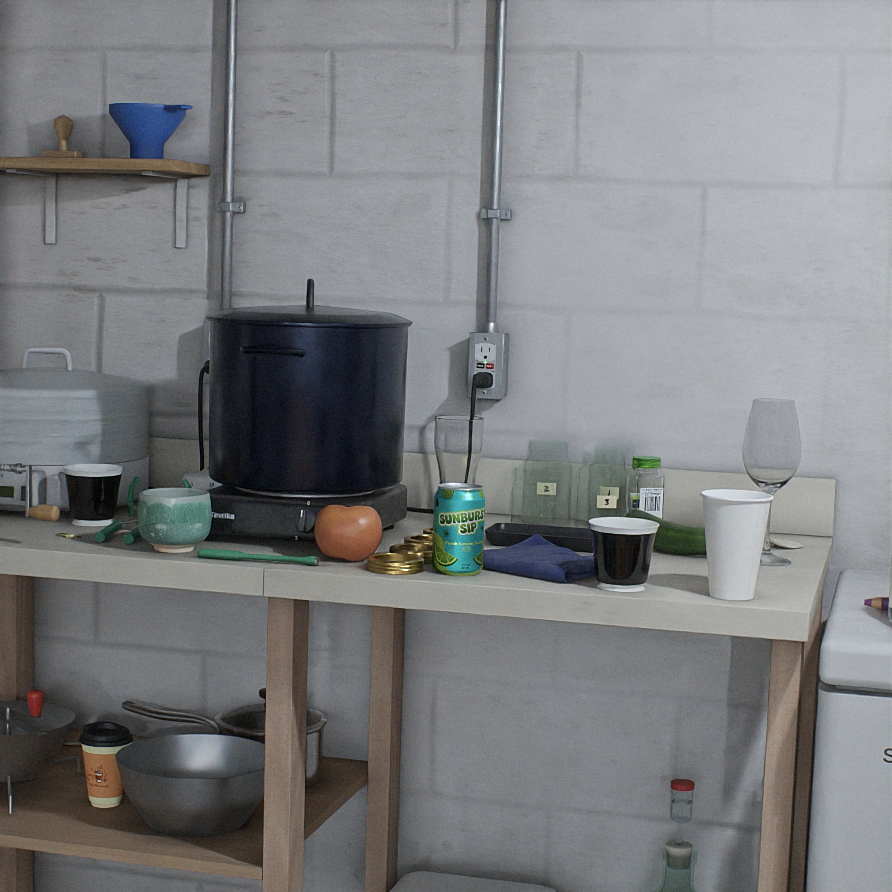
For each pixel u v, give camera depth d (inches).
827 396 107.52
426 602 89.37
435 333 113.35
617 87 108.91
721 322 108.71
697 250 108.65
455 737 115.65
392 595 89.79
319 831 118.72
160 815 99.82
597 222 110.04
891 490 107.09
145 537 94.78
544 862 114.94
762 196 107.34
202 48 115.46
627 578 87.80
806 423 107.99
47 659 122.64
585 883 114.37
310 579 90.83
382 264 113.80
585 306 110.74
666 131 108.42
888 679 83.26
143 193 117.48
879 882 84.44
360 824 117.93
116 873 122.91
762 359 108.29
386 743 113.79
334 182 114.08
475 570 91.15
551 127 110.19
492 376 110.41
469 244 112.23
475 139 111.48
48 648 122.53
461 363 113.11
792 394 108.04
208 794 98.88
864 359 106.75
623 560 87.57
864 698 83.79
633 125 108.89
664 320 109.58
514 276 111.70
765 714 110.35
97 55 117.37
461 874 116.46
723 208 108.00
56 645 122.35
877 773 83.97
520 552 96.64
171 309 117.77
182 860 97.11
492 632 114.32
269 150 114.98
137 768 104.89
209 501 95.51
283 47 114.07
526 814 114.93
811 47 105.75
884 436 106.89
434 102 111.91
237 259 116.26
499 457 113.08
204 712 120.01
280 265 115.55
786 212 107.07
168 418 118.58
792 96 106.32
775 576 93.76
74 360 119.92
